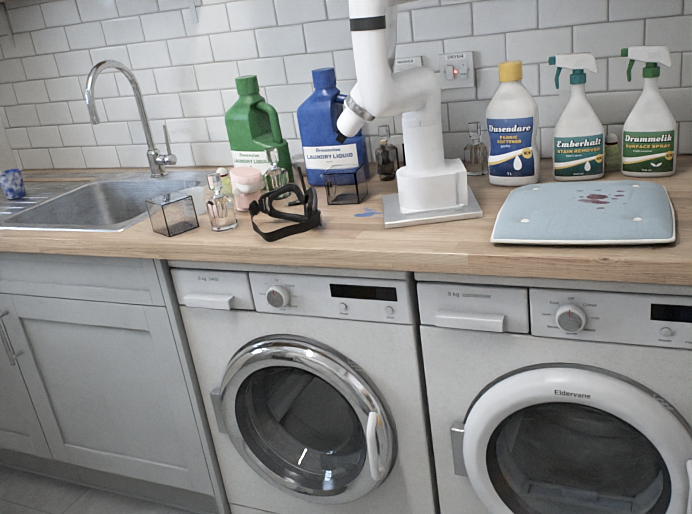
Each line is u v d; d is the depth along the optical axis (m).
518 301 1.251
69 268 1.715
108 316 1.717
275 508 1.781
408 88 1.294
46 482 2.236
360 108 1.451
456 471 1.441
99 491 2.157
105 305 1.704
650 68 1.369
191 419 1.747
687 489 1.217
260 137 1.741
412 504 1.574
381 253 1.266
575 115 1.439
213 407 1.676
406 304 1.354
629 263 1.086
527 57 1.609
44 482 2.238
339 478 1.603
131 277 1.637
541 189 1.350
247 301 1.526
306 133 1.690
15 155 2.451
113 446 1.946
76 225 1.694
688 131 1.532
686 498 1.225
